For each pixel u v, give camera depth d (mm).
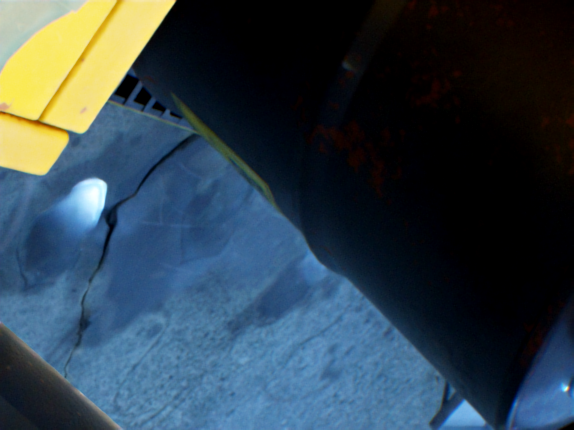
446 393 1722
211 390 3041
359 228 1053
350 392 3619
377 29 962
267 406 3319
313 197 1094
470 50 905
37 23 489
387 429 4073
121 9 532
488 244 915
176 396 2951
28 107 543
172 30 1183
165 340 2725
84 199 2189
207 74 1163
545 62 863
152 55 1254
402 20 948
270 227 2645
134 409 2871
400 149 968
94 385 2681
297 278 2890
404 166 969
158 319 2642
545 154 862
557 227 859
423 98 939
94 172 2151
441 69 924
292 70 1048
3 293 2248
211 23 1122
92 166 2136
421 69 938
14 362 93
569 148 847
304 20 1023
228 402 3151
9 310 2297
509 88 882
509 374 943
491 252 915
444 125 927
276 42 1055
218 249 2582
